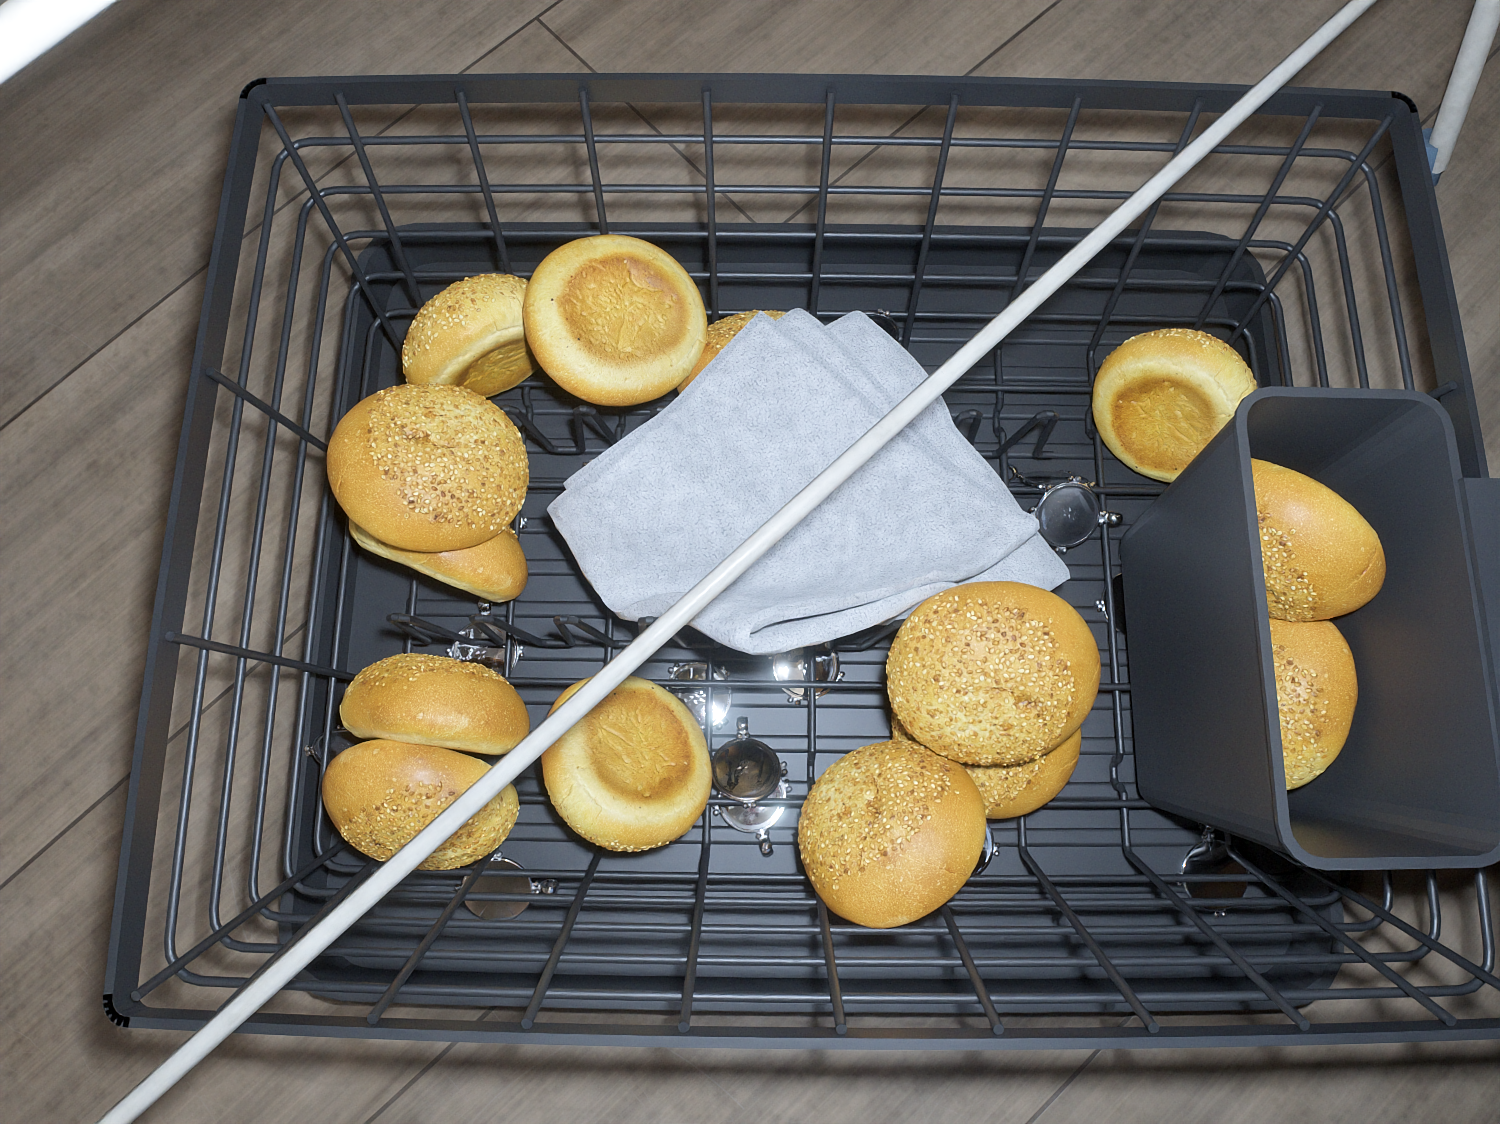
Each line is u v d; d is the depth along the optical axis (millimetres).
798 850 416
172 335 478
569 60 514
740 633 306
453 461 348
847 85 338
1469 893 413
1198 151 309
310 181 368
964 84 336
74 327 479
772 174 497
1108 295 477
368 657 436
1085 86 335
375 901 259
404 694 352
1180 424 408
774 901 358
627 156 500
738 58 514
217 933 307
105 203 496
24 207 496
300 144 359
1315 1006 402
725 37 517
